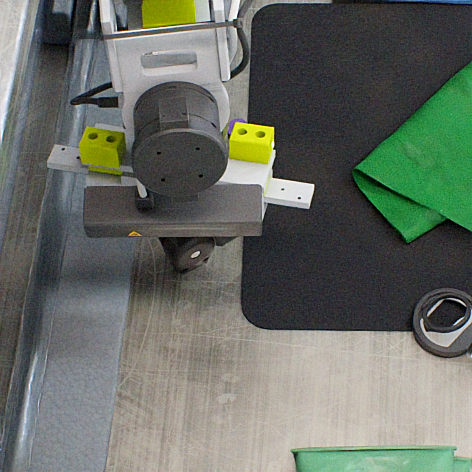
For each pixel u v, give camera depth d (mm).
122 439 1046
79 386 1057
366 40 1204
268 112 1173
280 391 1058
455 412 1044
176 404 1057
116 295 1092
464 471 1011
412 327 1072
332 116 1169
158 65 897
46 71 1208
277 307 1088
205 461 1035
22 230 1134
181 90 887
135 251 1120
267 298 1092
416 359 1065
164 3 926
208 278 1106
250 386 1061
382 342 1073
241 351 1075
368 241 1111
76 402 1051
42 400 1053
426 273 1096
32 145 1172
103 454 1030
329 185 1137
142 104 892
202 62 882
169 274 1109
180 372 1069
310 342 1076
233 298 1097
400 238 1111
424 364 1063
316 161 1149
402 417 1044
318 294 1091
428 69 1187
